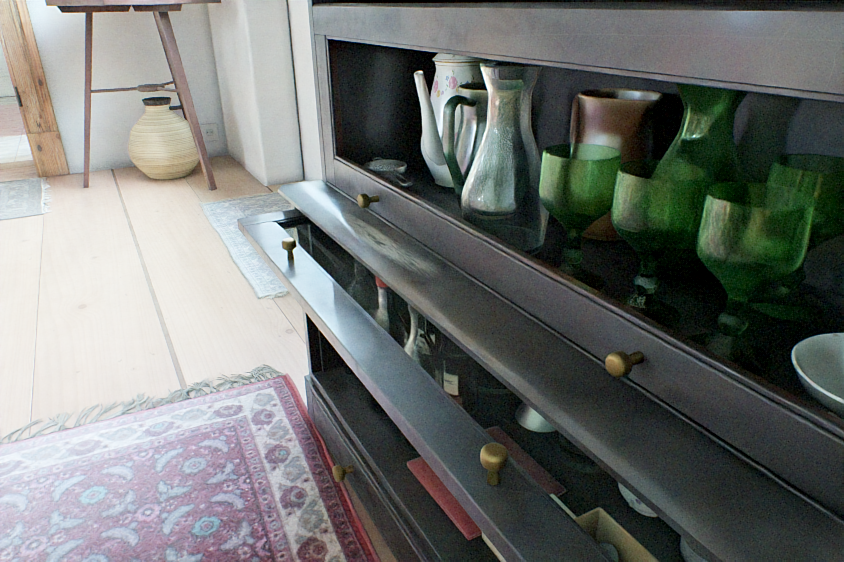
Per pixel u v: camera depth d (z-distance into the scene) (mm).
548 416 456
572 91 881
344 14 814
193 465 1072
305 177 2773
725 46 352
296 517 956
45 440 1140
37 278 1830
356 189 907
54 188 2722
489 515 406
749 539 342
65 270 1881
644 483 386
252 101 2597
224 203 2460
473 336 552
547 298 550
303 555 890
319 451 1096
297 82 2595
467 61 898
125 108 2987
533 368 503
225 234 2133
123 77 2938
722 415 407
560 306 536
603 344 497
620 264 688
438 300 619
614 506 831
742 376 391
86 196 2601
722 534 346
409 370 566
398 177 972
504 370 506
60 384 1317
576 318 520
